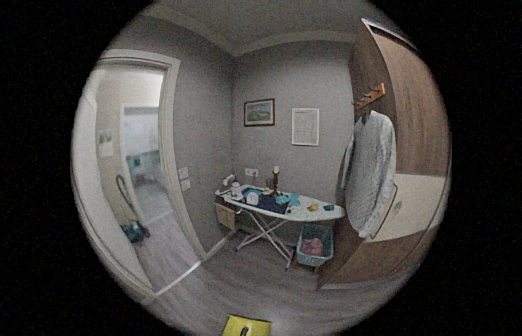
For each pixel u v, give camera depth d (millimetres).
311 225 1060
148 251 687
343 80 706
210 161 1071
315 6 250
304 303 411
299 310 338
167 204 1919
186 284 518
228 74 1098
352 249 409
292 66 875
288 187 1143
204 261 916
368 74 356
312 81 838
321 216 698
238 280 742
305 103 917
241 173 1371
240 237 1416
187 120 780
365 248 368
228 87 1149
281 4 312
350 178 709
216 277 734
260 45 908
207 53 749
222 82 1047
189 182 846
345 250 490
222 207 925
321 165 962
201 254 885
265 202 929
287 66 895
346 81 695
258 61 1000
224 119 1186
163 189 2538
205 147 997
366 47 238
